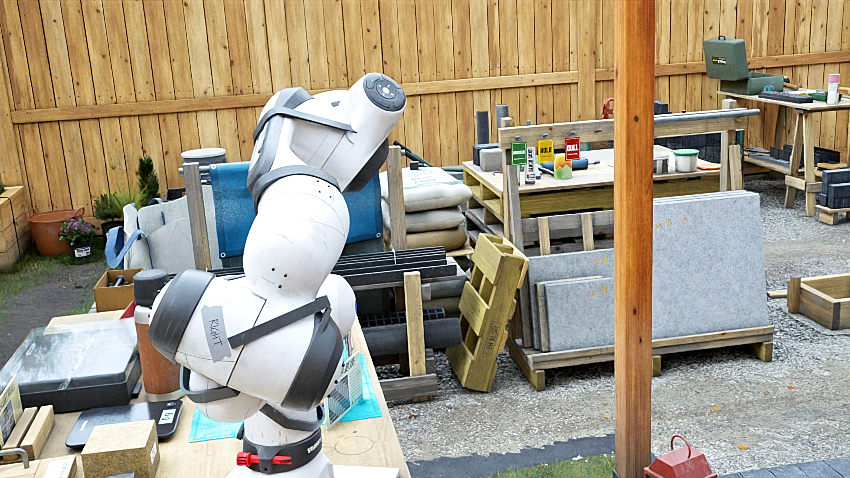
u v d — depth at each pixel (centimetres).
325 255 101.8
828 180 611.8
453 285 432.7
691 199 396.5
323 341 98.9
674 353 412.9
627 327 274.0
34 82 649.5
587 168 451.0
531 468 320.5
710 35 732.8
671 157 466.9
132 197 681.3
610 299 388.0
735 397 366.8
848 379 377.7
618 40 257.2
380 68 691.3
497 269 370.5
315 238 101.0
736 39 689.1
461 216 424.2
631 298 271.9
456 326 381.3
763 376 385.0
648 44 253.6
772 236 593.2
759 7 734.5
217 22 661.9
